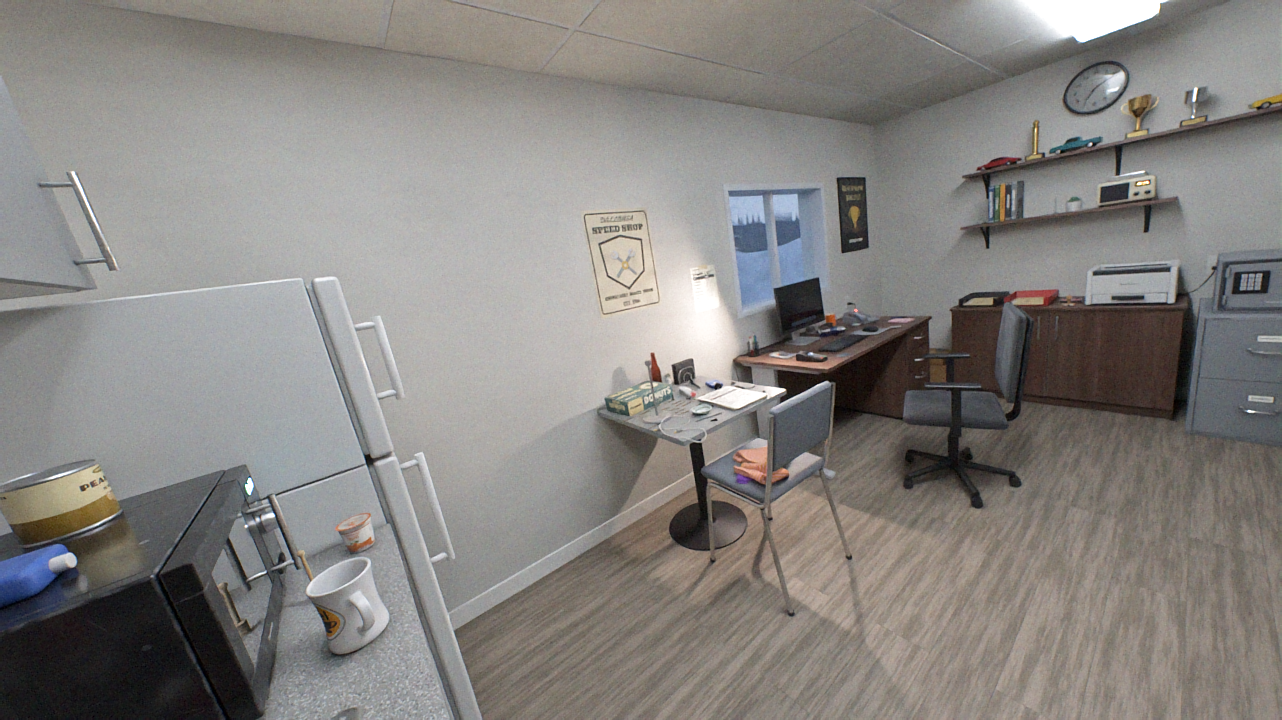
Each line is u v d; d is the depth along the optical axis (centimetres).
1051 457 243.2
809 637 156.5
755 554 203.3
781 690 139.4
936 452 267.4
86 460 70.9
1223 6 235.4
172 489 79.0
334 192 150.1
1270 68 229.5
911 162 370.4
